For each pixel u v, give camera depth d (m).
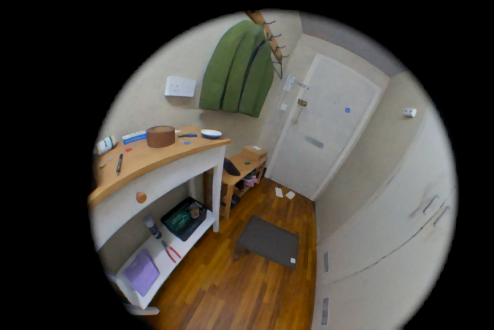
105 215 0.093
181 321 0.331
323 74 0.946
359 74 0.775
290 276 0.850
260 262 0.866
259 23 0.257
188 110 0.434
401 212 0.426
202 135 0.420
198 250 0.738
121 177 0.122
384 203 0.580
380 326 0.186
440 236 0.154
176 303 0.402
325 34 0.506
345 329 0.326
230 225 1.027
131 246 0.345
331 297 0.595
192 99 0.412
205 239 0.828
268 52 0.492
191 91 0.353
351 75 0.833
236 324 0.458
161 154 0.227
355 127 1.190
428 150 0.283
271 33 0.397
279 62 0.803
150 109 0.247
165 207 0.580
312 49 0.765
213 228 0.884
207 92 0.409
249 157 1.230
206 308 0.470
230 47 0.278
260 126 1.450
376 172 0.768
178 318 0.336
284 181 1.937
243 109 0.755
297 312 0.623
